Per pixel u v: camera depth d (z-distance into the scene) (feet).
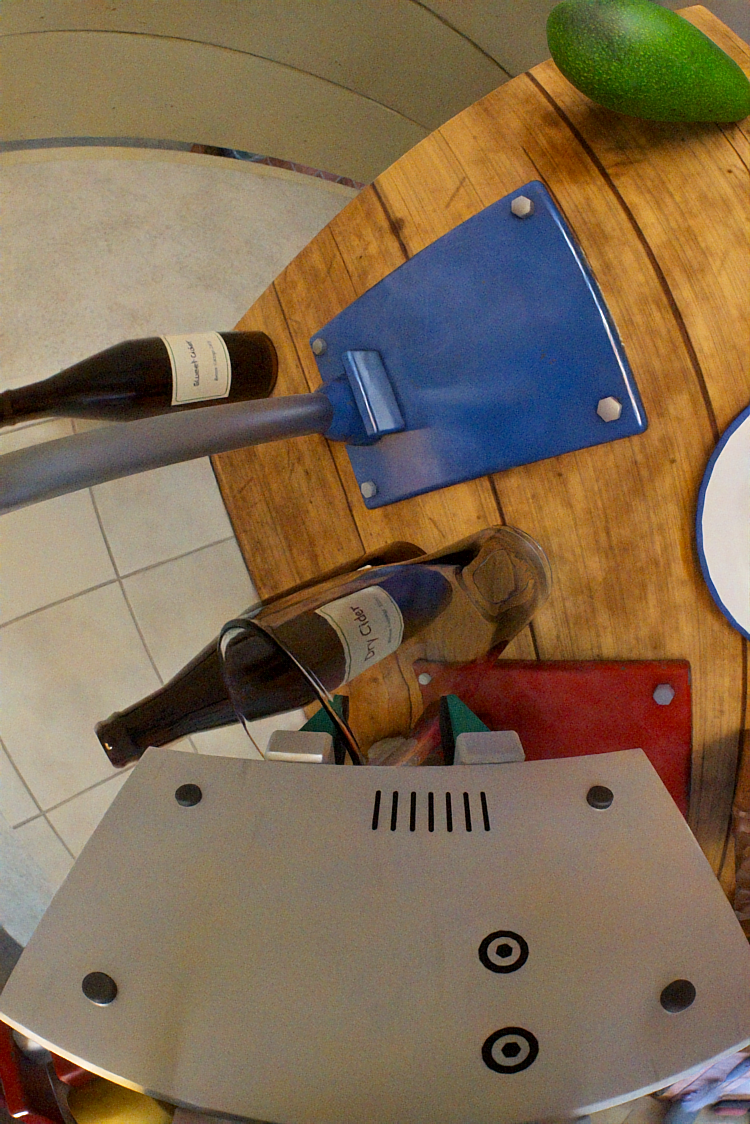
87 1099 0.164
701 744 0.642
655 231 0.433
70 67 0.519
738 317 0.406
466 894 0.201
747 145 0.247
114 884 0.192
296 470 1.244
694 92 0.192
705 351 0.465
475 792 0.278
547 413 0.646
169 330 1.252
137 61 0.648
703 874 0.174
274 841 0.241
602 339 0.536
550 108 0.419
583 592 0.753
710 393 0.483
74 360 1.040
